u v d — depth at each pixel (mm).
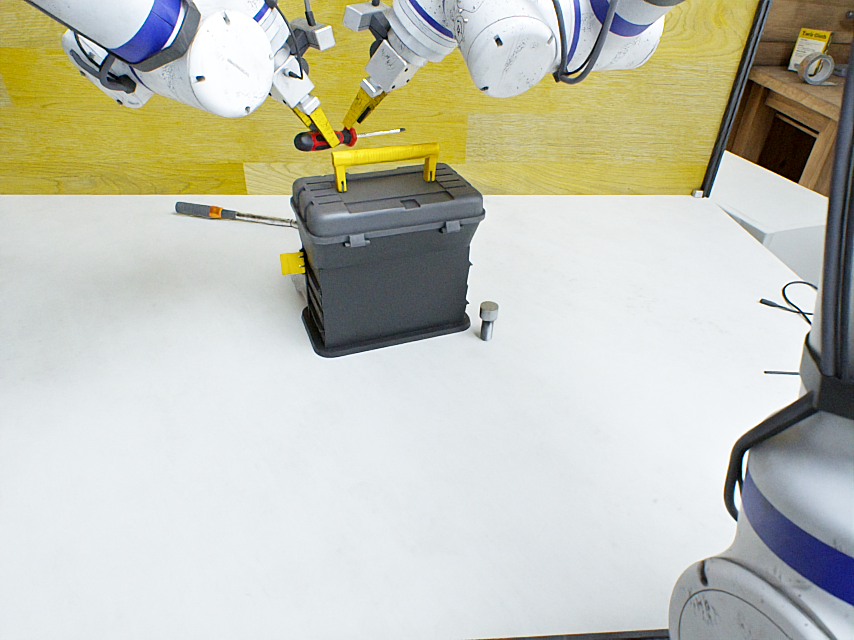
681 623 393
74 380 889
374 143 1415
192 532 682
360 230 831
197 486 736
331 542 677
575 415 860
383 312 956
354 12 794
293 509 712
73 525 685
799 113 2320
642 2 618
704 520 717
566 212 1437
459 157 1449
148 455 774
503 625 605
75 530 680
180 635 587
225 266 1177
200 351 955
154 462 765
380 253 883
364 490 739
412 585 637
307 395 877
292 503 719
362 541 680
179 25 557
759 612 325
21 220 1314
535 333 1023
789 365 971
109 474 747
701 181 1530
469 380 916
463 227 878
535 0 660
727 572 346
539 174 1488
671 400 893
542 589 638
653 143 1463
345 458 780
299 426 825
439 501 728
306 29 809
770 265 1249
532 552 675
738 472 372
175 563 650
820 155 2175
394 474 761
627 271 1210
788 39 2495
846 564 280
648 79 1374
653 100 1403
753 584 328
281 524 695
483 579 646
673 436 831
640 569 661
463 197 870
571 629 604
